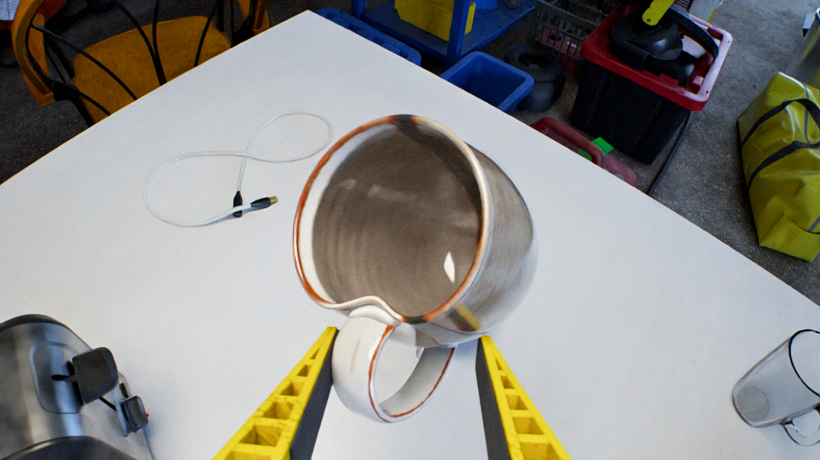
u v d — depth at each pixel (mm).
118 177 677
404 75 864
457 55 1875
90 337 532
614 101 1801
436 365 225
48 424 311
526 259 195
